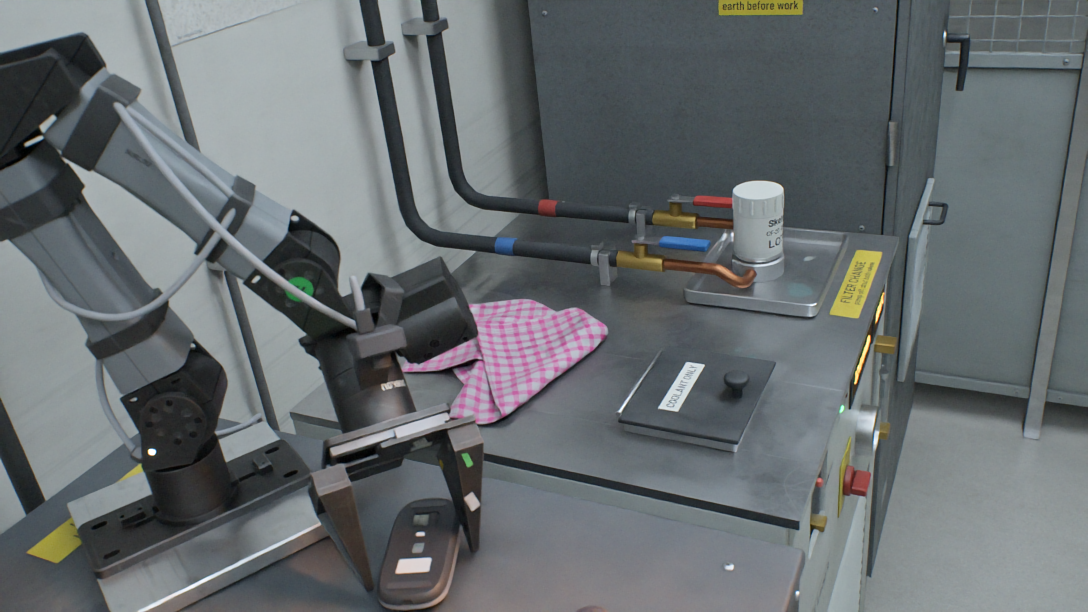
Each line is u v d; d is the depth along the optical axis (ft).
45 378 3.279
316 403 3.826
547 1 5.327
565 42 5.395
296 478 2.811
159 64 3.553
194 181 2.268
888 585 6.572
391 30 4.810
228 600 2.524
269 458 2.914
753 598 2.355
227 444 3.060
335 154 4.528
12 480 3.061
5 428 2.985
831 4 4.701
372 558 2.612
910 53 4.658
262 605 2.496
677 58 5.159
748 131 5.180
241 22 3.895
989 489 7.326
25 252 2.265
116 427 2.559
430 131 5.234
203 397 2.518
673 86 5.242
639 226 4.839
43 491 3.324
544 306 4.242
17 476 3.053
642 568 2.480
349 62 4.542
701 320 4.116
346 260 4.699
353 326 2.404
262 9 3.986
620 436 3.431
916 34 4.791
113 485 2.924
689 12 5.017
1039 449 7.683
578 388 3.735
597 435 3.450
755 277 4.343
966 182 7.199
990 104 6.876
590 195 5.790
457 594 2.462
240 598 2.526
